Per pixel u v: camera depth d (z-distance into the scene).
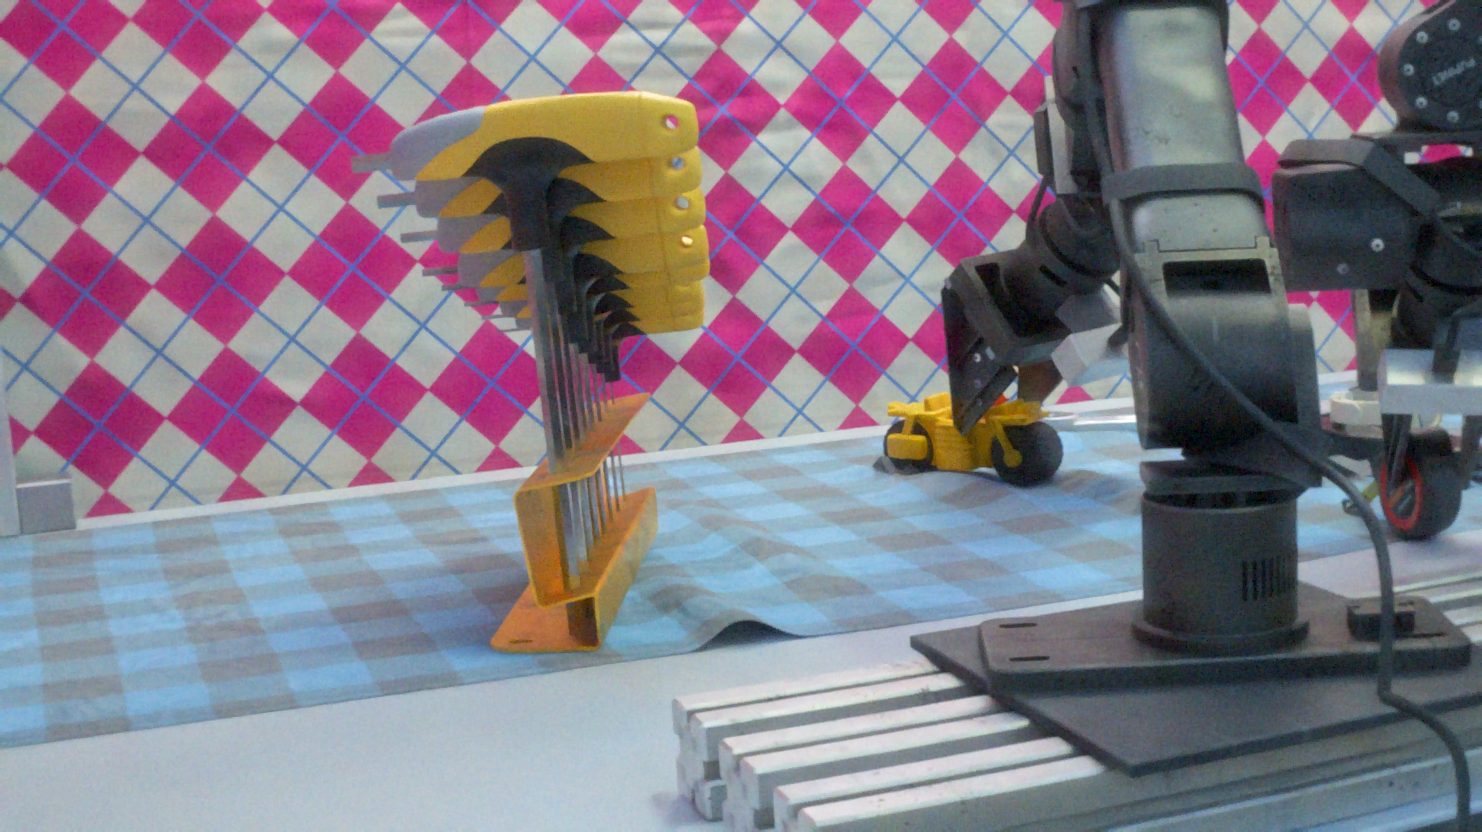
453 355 1.516
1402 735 0.739
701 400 1.583
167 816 0.818
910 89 1.601
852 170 1.595
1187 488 0.773
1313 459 0.753
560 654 1.027
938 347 1.641
